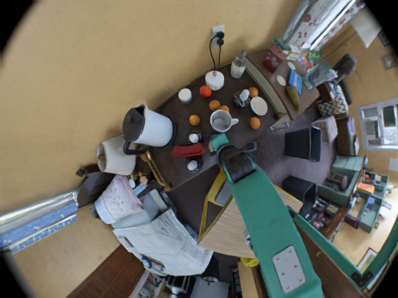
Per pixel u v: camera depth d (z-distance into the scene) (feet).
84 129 0.737
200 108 1.408
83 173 1.116
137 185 2.332
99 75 0.443
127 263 3.292
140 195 2.345
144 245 2.554
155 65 0.843
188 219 4.368
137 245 2.679
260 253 0.210
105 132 1.180
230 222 1.364
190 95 1.254
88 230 2.477
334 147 2.345
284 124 3.295
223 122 1.348
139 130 0.806
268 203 0.321
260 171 0.434
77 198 1.413
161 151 1.556
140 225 2.386
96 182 1.912
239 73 1.116
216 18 0.448
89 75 0.348
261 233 0.262
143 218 2.528
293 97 0.851
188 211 4.326
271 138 3.486
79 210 2.562
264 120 1.256
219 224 1.397
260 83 1.239
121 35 0.274
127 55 0.497
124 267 2.836
